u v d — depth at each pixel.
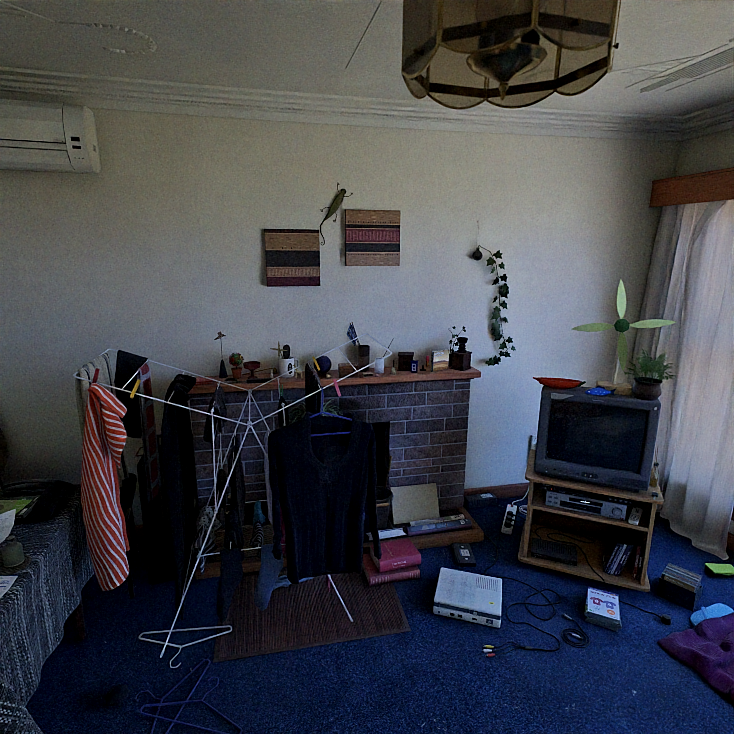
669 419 3.133
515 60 0.798
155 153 2.510
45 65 2.144
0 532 1.778
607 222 3.146
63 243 2.517
